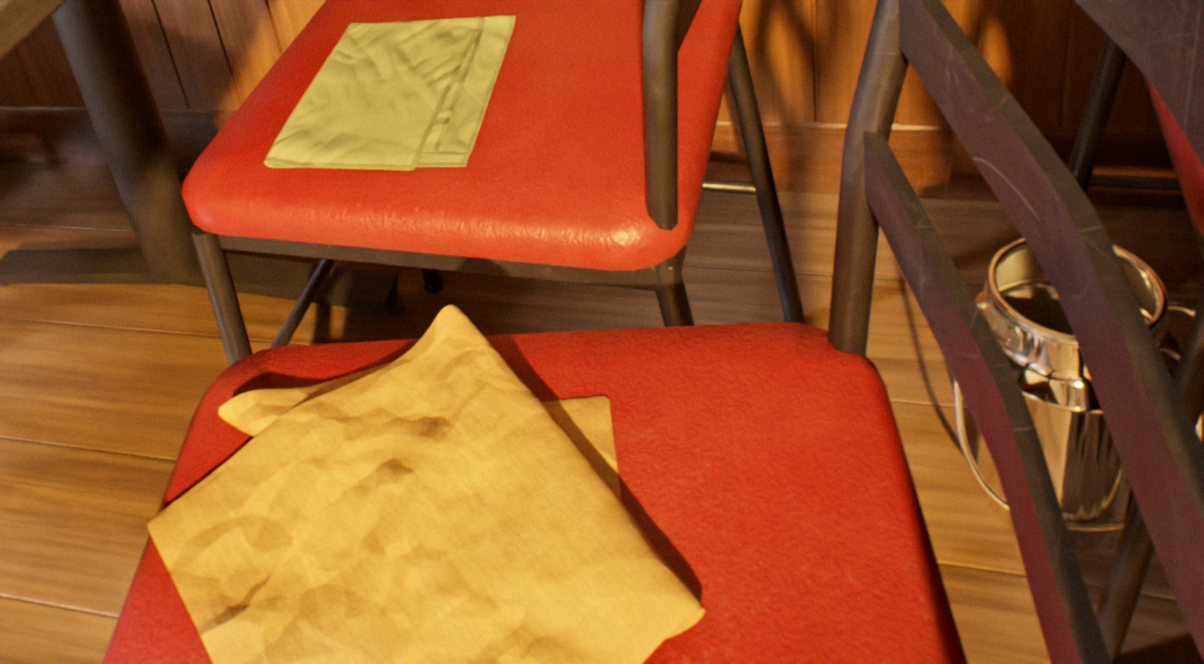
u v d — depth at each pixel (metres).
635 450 0.621
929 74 0.522
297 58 1.063
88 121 1.811
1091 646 0.356
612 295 1.402
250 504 0.622
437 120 0.921
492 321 1.398
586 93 0.925
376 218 0.857
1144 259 1.311
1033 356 0.954
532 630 0.532
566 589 0.538
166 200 1.431
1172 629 0.967
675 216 0.795
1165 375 0.328
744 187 1.221
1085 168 1.130
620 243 0.792
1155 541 0.326
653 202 0.787
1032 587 0.409
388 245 0.861
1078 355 0.929
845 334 0.656
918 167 1.439
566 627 0.530
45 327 1.532
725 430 0.623
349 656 0.542
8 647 1.130
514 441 0.607
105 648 1.111
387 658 0.535
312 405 0.662
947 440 1.151
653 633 0.515
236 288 1.480
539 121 0.901
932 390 1.205
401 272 1.503
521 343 0.710
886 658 0.509
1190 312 0.958
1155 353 0.335
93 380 1.430
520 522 0.569
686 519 0.580
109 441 1.339
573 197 0.821
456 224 0.835
